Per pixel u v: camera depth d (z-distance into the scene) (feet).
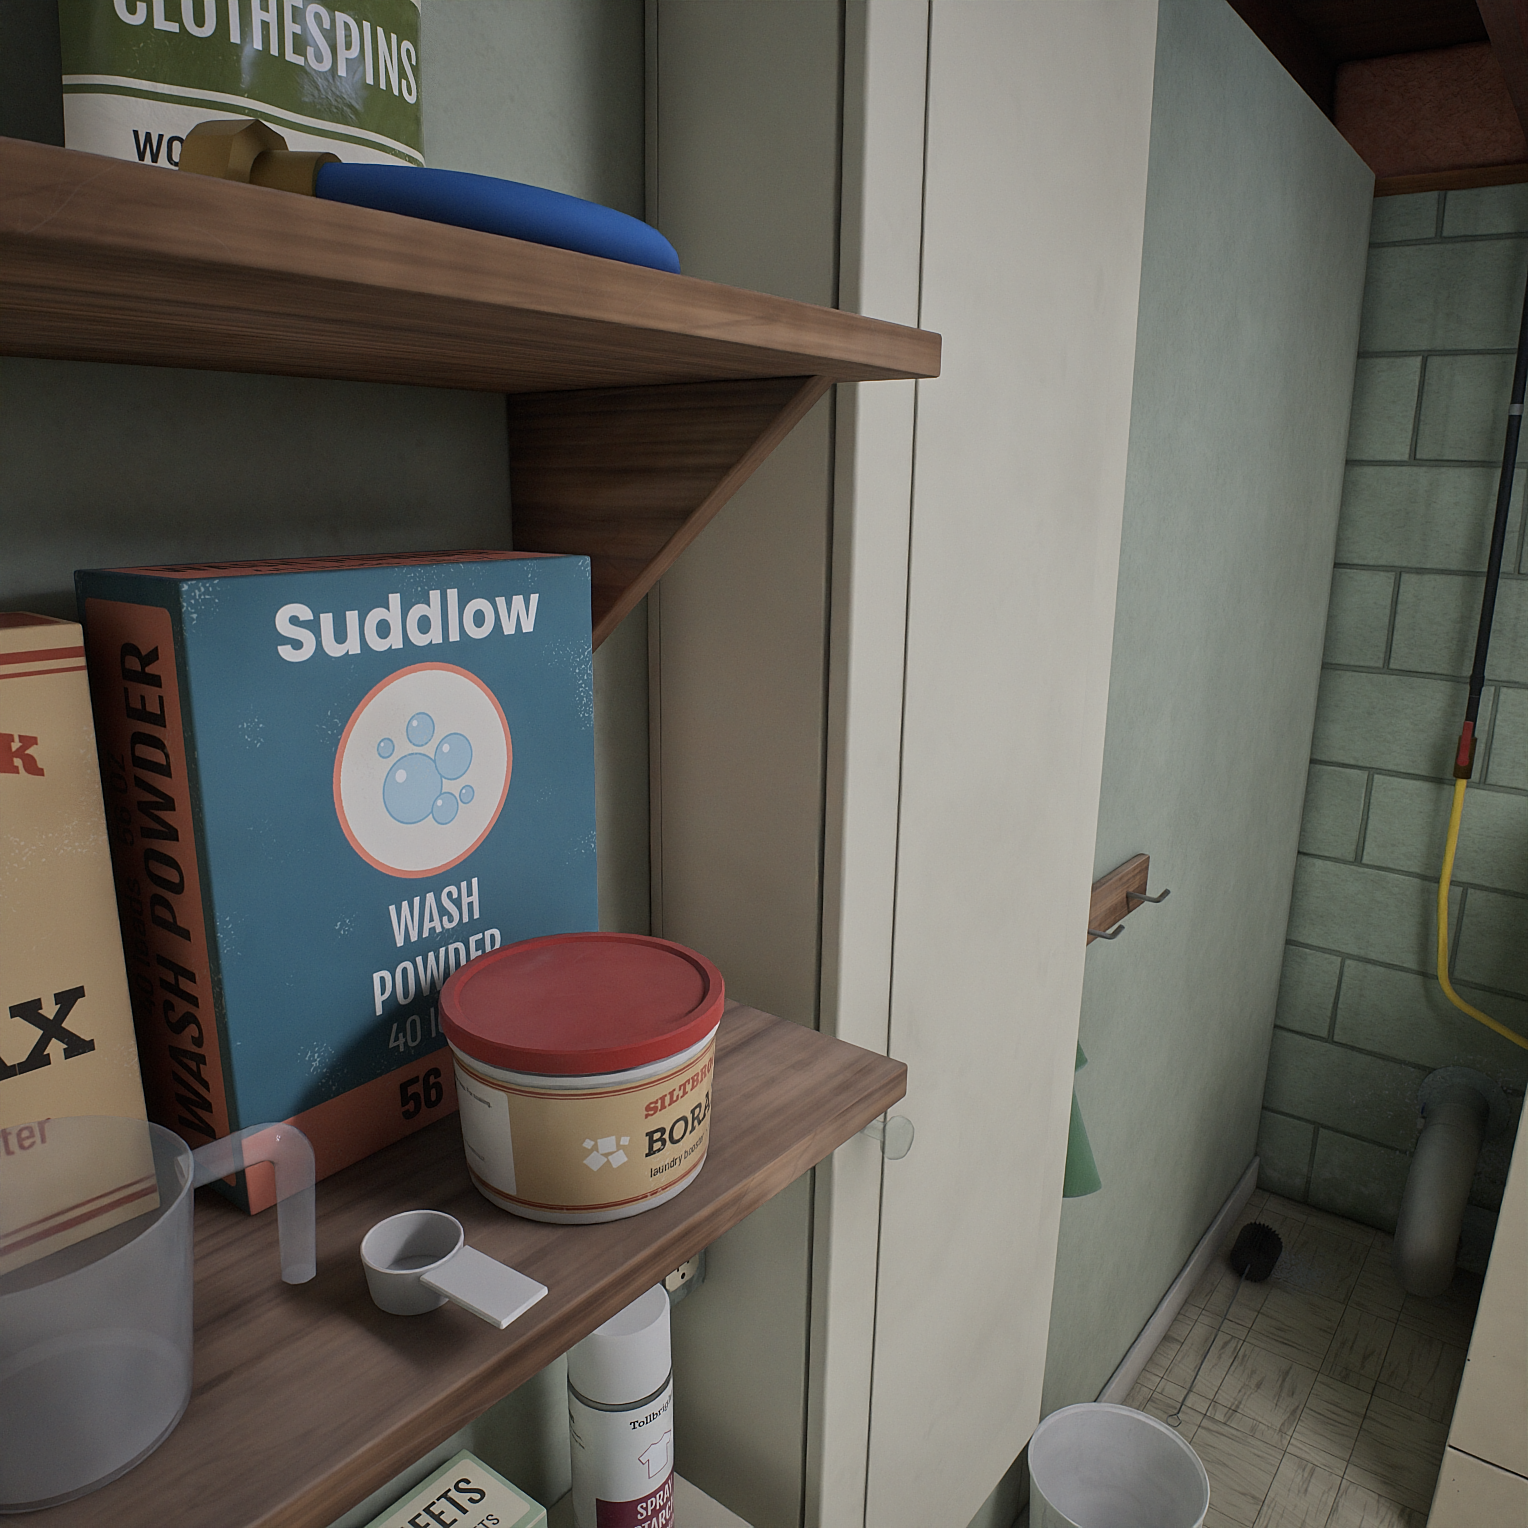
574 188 2.071
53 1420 1.115
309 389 1.734
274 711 1.378
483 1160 1.474
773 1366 2.575
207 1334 1.245
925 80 2.004
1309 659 7.266
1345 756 7.587
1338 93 7.015
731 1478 2.745
